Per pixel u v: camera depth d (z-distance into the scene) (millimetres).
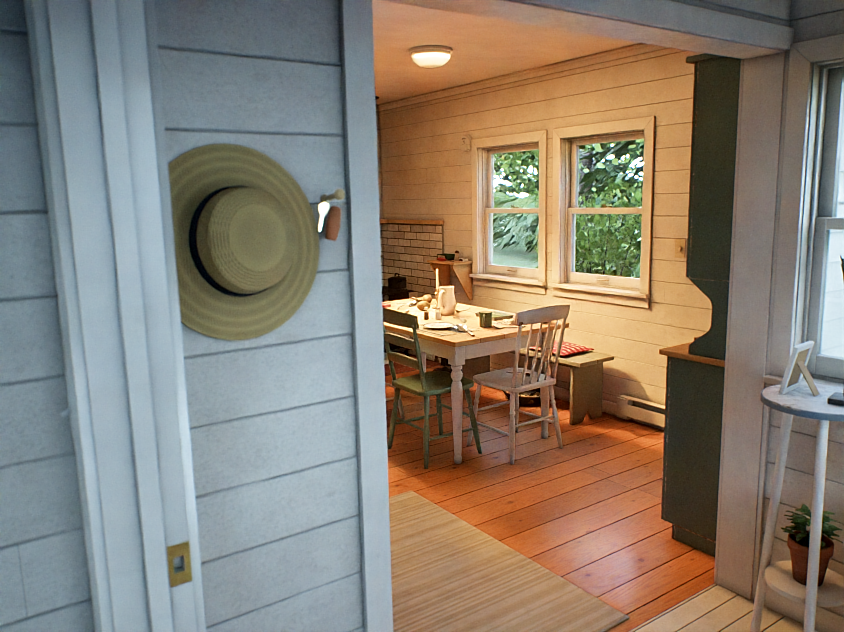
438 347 4142
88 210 978
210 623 1421
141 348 1032
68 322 987
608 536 3207
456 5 1674
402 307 5145
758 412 2563
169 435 1083
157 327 1052
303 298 1406
